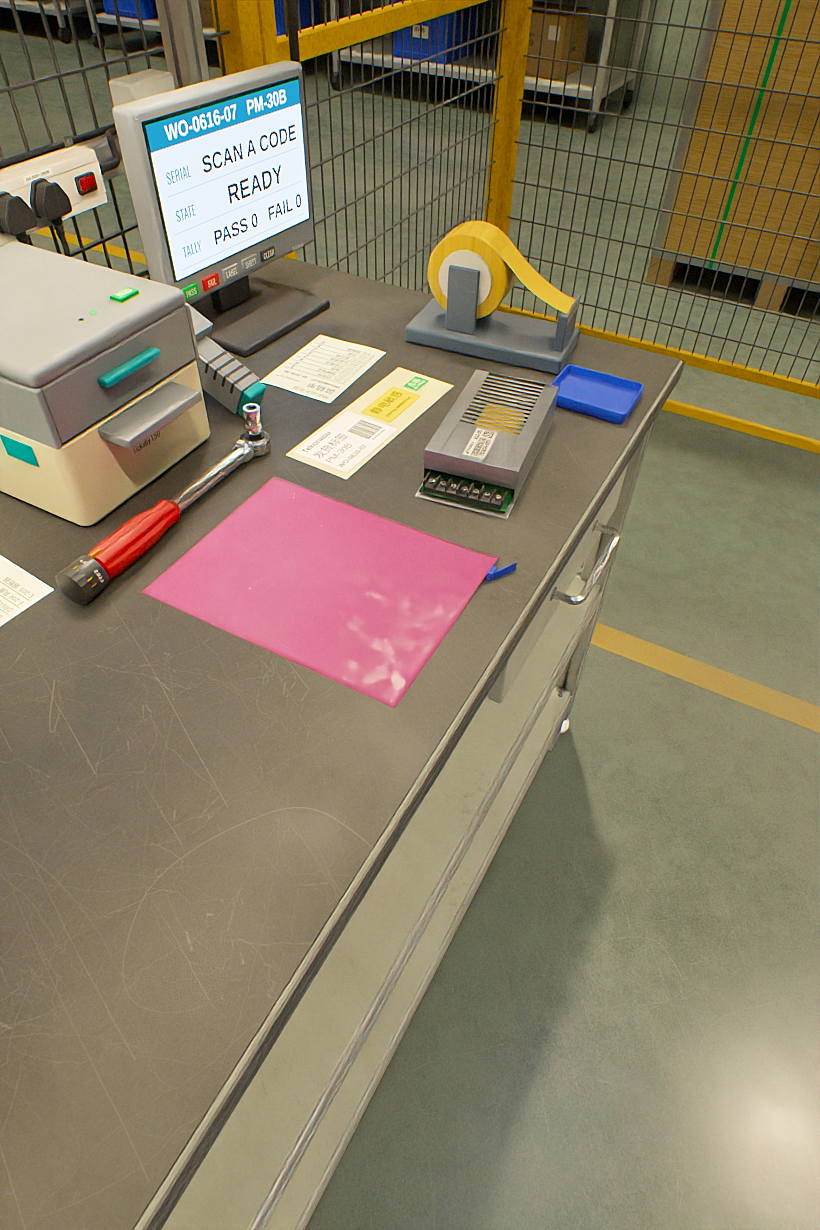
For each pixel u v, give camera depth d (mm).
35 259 762
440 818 956
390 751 572
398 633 654
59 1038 435
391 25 1505
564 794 1461
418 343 1005
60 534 732
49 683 609
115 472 731
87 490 708
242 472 807
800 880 1353
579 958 1252
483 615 672
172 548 722
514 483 759
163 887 497
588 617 1227
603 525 948
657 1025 1185
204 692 606
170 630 651
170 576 695
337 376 946
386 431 863
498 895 1322
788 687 1654
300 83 941
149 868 505
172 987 455
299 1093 748
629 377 962
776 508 2084
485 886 1332
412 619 666
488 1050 1156
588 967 1243
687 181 2786
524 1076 1133
